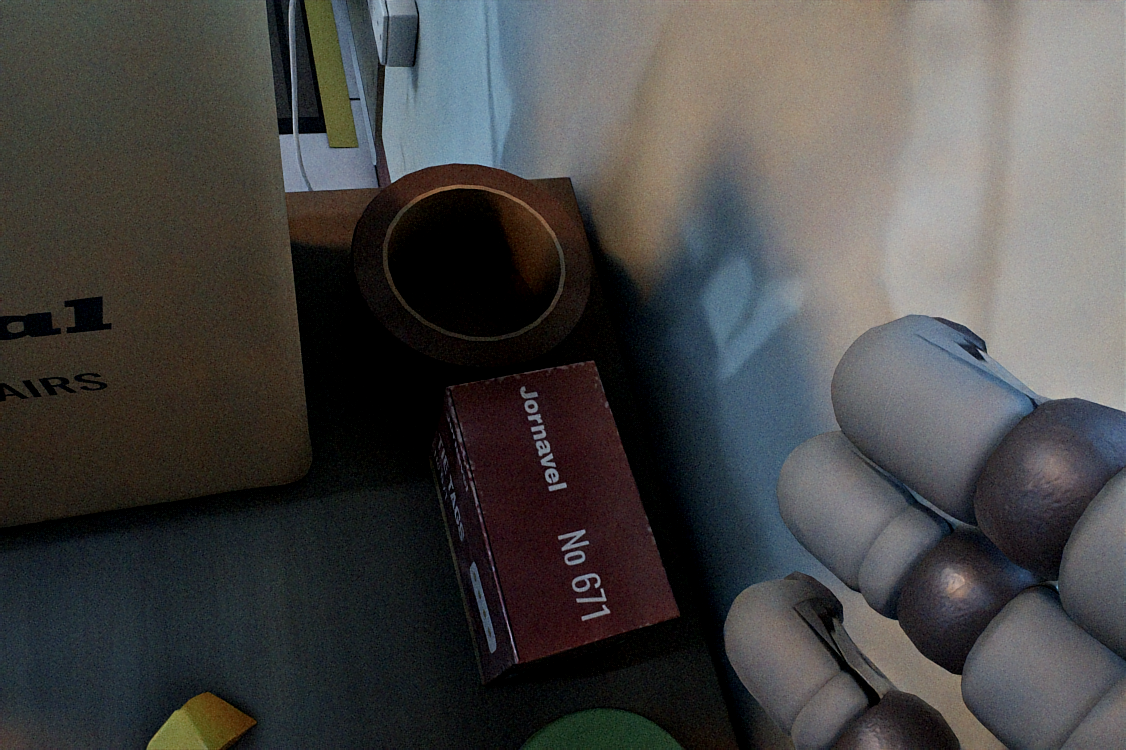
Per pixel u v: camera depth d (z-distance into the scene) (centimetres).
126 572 33.4
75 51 14.4
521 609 28.6
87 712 31.1
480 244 42.8
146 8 13.9
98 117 15.8
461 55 71.7
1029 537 6.3
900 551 8.1
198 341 24.0
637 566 30.1
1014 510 6.3
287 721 32.4
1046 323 20.1
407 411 38.7
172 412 27.5
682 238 37.1
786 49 28.5
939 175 22.7
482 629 32.6
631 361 44.3
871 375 7.4
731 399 34.7
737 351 33.8
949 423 6.8
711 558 38.3
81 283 20.2
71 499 32.1
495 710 34.2
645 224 40.6
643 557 30.3
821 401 28.9
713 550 38.0
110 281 20.4
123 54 14.7
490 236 42.1
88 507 33.0
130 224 18.8
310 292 40.2
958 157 22.0
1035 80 19.6
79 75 14.9
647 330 41.9
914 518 8.2
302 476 35.8
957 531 8.1
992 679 7.3
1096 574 5.8
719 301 34.7
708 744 35.4
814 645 9.1
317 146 134.3
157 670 32.2
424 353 34.9
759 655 9.3
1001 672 7.2
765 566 33.9
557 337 36.6
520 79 56.8
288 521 35.5
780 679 9.1
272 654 33.3
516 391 32.0
